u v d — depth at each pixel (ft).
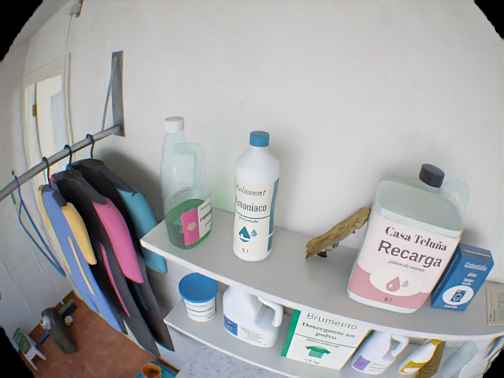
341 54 1.589
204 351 3.643
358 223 1.762
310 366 2.278
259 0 1.600
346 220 2.015
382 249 1.434
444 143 1.531
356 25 1.445
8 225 4.281
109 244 2.324
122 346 5.929
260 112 2.013
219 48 1.896
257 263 1.992
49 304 5.860
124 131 2.668
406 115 1.585
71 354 5.002
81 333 5.842
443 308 1.536
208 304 2.575
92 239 2.402
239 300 2.251
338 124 1.820
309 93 1.805
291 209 2.271
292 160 2.082
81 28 2.324
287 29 1.645
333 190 2.050
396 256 1.408
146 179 2.838
